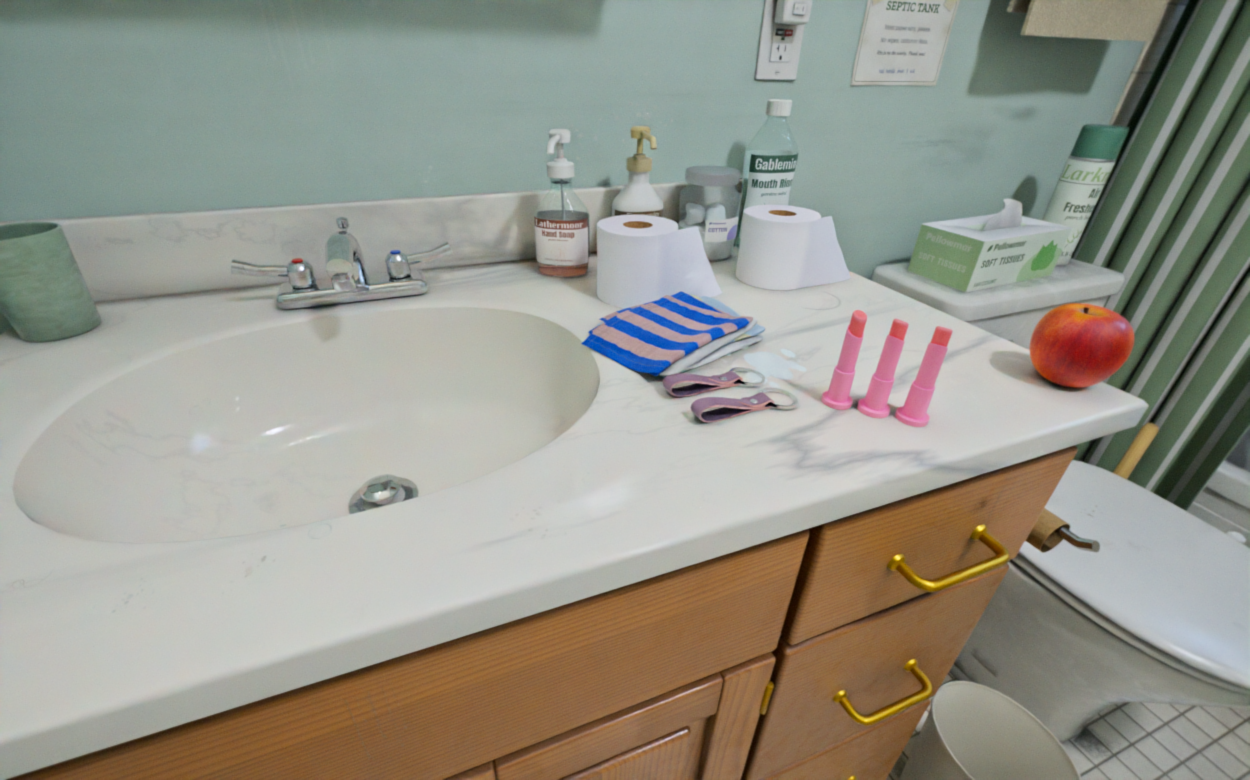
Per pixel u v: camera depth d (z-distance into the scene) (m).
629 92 0.718
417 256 0.627
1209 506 1.099
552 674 0.353
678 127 0.765
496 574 0.290
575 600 0.305
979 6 0.843
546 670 0.348
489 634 0.312
